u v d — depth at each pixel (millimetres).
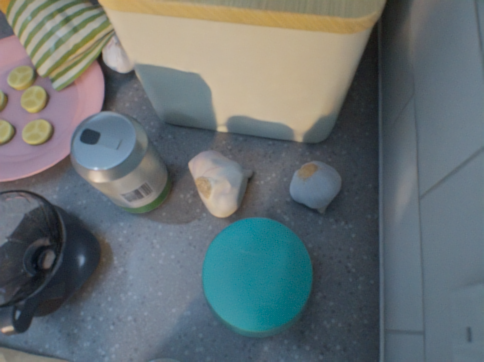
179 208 394
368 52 452
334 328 344
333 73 294
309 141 404
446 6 273
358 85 436
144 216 393
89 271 354
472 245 207
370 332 341
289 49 277
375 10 241
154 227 388
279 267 288
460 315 196
